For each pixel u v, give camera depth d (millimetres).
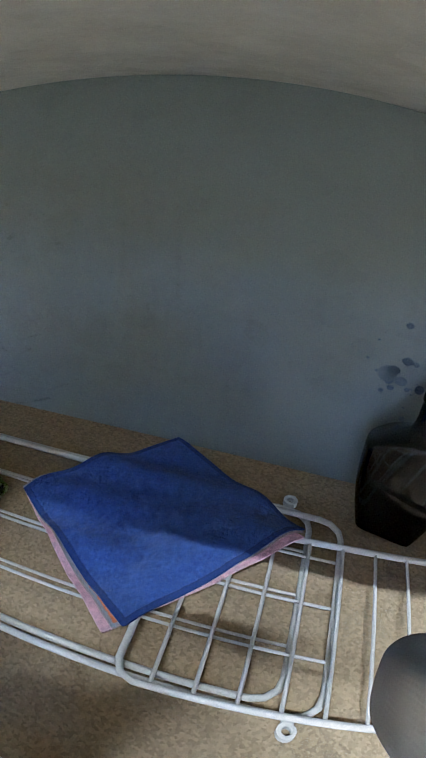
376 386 621
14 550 506
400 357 589
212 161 491
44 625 437
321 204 499
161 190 524
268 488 659
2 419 703
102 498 568
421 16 132
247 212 523
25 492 583
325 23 182
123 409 730
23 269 621
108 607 446
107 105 460
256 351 631
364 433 666
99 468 612
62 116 473
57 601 463
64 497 563
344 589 532
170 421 725
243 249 553
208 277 583
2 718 346
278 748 370
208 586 487
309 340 605
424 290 530
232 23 207
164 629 460
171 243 565
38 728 348
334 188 483
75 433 699
